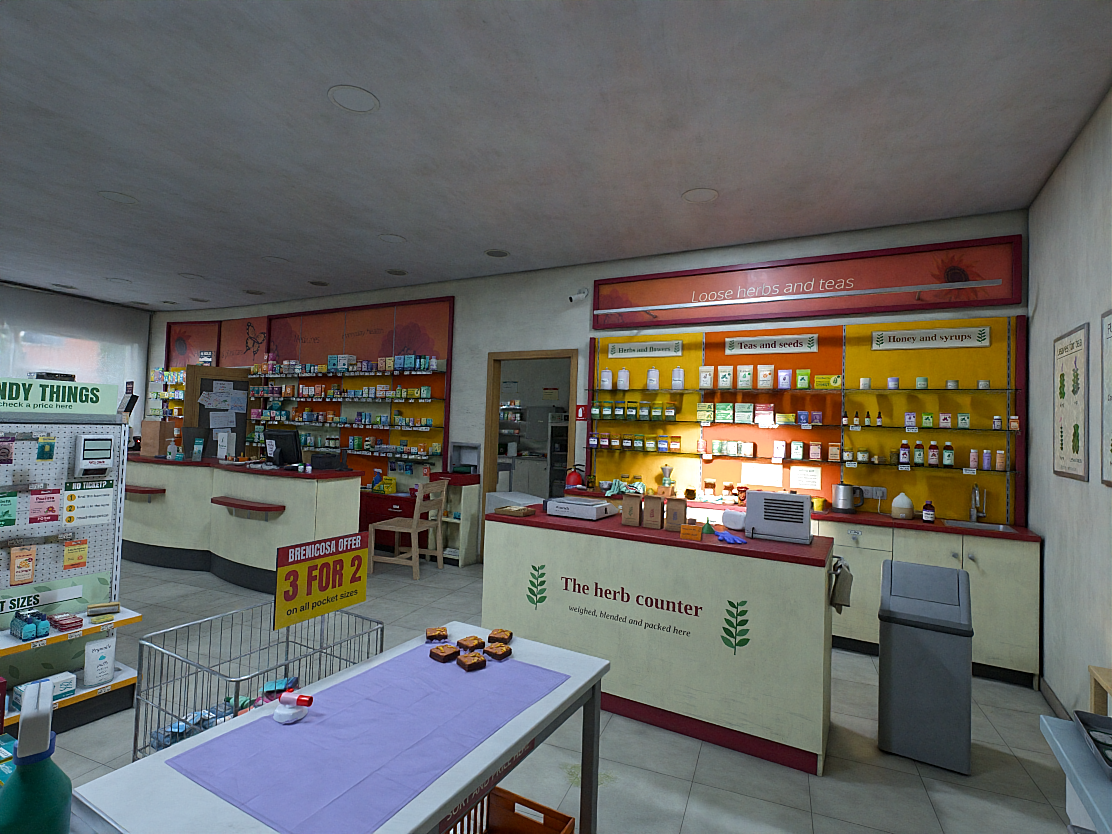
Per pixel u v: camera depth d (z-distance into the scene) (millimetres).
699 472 4693
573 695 1458
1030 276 3648
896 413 4022
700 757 2488
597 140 3030
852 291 3860
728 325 4657
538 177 3509
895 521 3651
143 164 3515
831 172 3308
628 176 3452
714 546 2616
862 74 2399
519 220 4264
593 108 2725
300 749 1168
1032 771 2468
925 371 3948
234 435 5657
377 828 951
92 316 7874
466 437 5948
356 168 3469
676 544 2704
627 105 2690
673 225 4259
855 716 2896
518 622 3127
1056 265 3125
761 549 2549
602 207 3956
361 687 1446
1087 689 2588
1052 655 3093
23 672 2597
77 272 6370
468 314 6012
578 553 2965
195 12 2163
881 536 3666
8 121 3041
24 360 7132
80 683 2641
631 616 2804
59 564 2707
